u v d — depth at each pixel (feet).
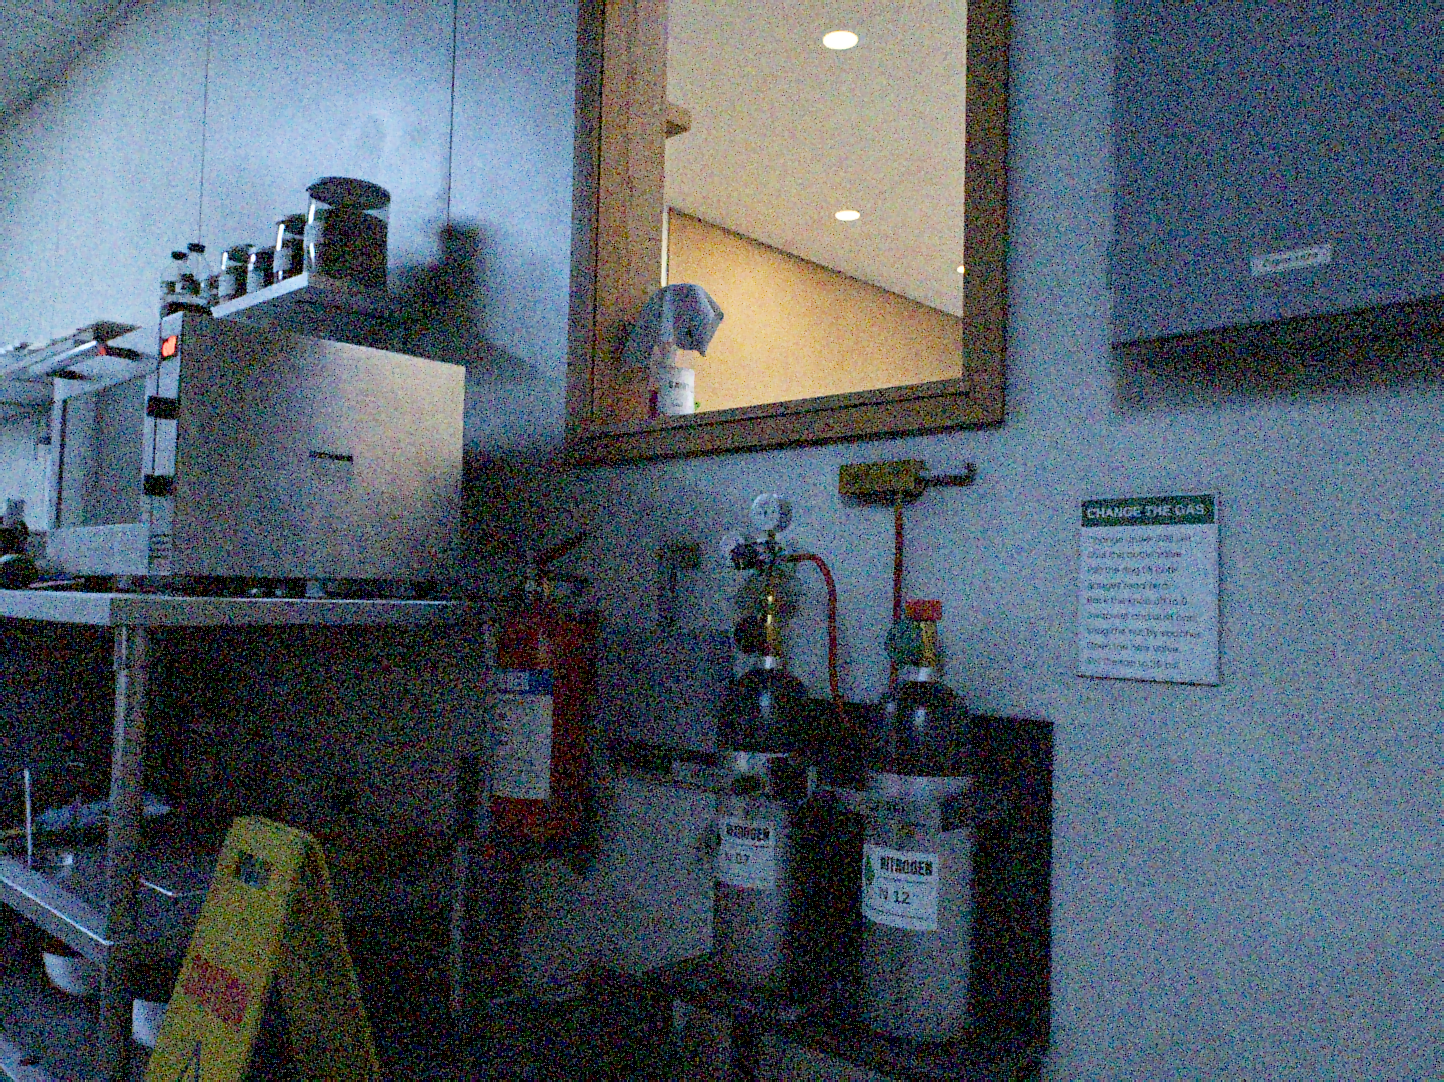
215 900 4.800
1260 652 3.842
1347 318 3.439
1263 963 3.785
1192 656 3.982
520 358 6.786
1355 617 3.650
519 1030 4.880
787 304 22.876
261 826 4.730
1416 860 3.500
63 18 12.001
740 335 21.805
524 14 6.940
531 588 5.923
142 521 5.344
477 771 5.089
